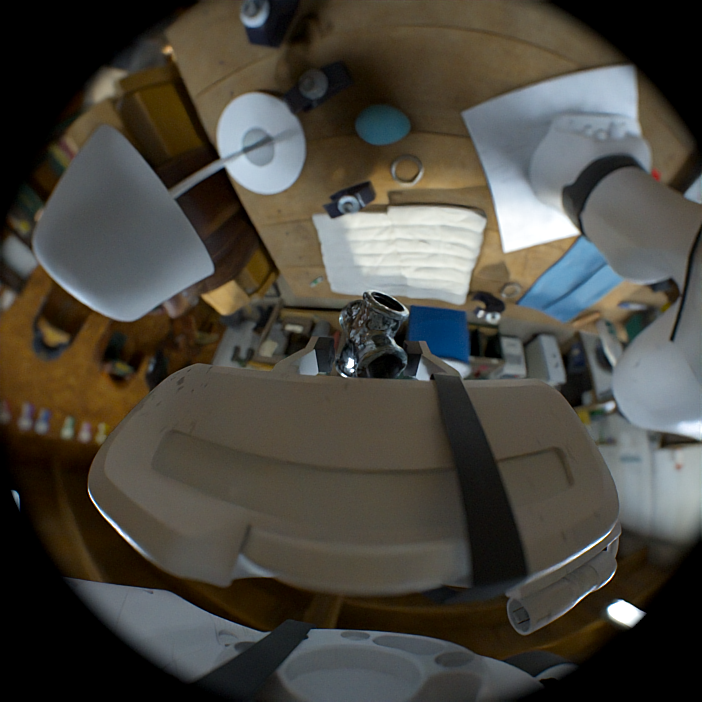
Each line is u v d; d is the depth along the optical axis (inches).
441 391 2.59
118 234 2.32
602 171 2.99
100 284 2.44
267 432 2.00
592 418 50.99
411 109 6.31
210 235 14.36
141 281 3.62
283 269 20.75
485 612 16.99
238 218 16.46
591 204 4.08
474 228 11.55
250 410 2.23
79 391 24.13
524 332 70.77
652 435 24.26
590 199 4.04
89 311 27.77
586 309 15.20
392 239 15.03
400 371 4.20
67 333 20.36
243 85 4.58
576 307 15.49
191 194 10.58
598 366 44.63
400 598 28.57
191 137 8.70
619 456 36.07
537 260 13.07
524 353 79.67
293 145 8.35
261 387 2.60
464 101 5.21
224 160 7.92
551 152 5.10
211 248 14.82
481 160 7.81
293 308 87.33
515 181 8.14
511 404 2.43
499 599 22.07
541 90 2.97
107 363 28.43
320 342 4.43
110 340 36.62
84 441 22.72
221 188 13.19
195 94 4.06
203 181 11.05
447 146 7.85
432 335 45.62
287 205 13.24
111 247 2.31
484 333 73.40
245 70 3.77
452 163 8.74
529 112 4.28
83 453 21.13
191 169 9.41
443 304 21.99
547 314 18.36
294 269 20.58
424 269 16.74
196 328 80.40
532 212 9.46
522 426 2.08
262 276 26.45
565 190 5.24
